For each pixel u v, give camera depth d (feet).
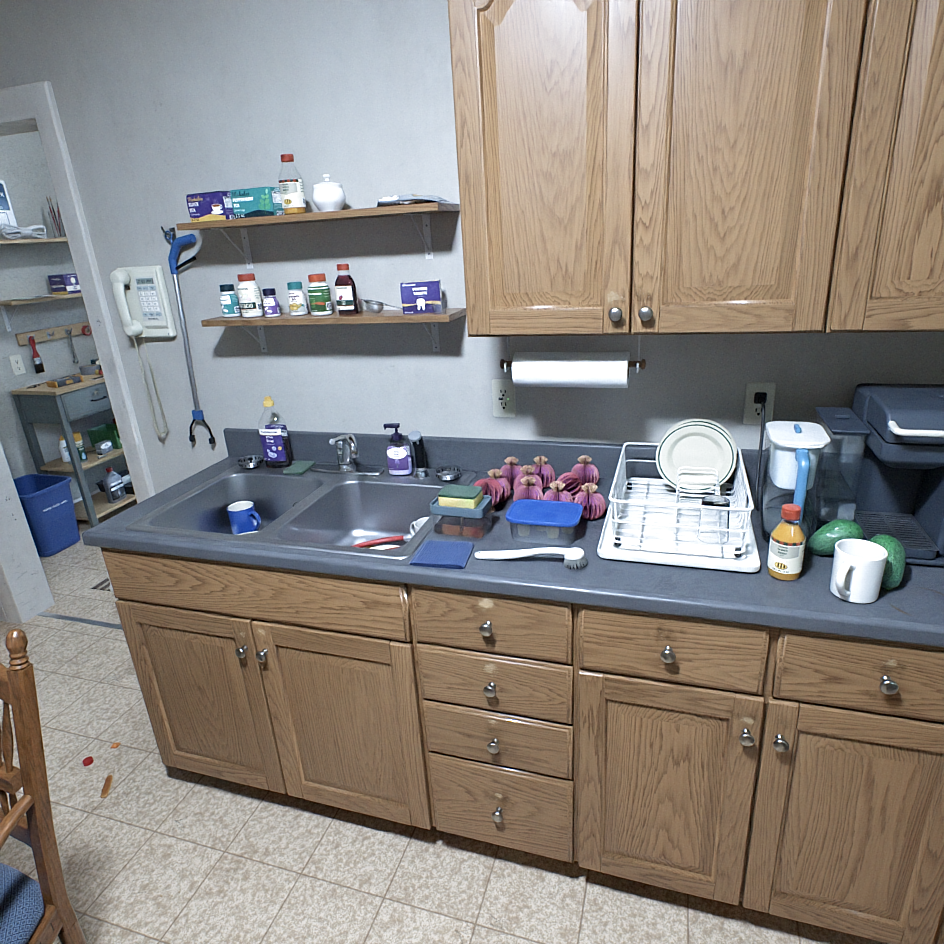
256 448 7.147
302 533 5.683
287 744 5.740
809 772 4.202
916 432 3.877
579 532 4.968
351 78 5.500
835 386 5.180
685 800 4.592
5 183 11.899
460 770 5.182
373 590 4.799
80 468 12.406
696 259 4.221
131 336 6.960
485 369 6.056
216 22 5.688
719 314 4.292
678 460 5.248
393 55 5.331
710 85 3.863
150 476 7.899
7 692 3.748
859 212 3.853
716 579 4.205
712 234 4.140
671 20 3.808
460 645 4.725
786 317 4.174
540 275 4.568
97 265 7.025
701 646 4.114
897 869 4.252
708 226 4.131
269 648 5.371
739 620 3.922
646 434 5.799
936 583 4.004
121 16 5.940
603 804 4.845
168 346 7.115
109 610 9.989
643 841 4.851
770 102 3.801
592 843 5.016
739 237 4.099
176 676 5.895
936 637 3.590
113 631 9.425
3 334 12.010
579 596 4.213
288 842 5.925
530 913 5.176
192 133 6.132
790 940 4.865
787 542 4.035
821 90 3.705
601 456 5.929
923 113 3.602
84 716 7.719
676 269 4.287
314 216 5.455
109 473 13.274
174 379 7.252
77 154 6.607
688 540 4.682
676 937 4.935
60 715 7.762
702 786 4.503
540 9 3.996
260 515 6.810
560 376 5.042
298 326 6.516
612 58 3.966
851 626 3.719
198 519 6.293
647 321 4.450
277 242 6.259
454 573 4.490
